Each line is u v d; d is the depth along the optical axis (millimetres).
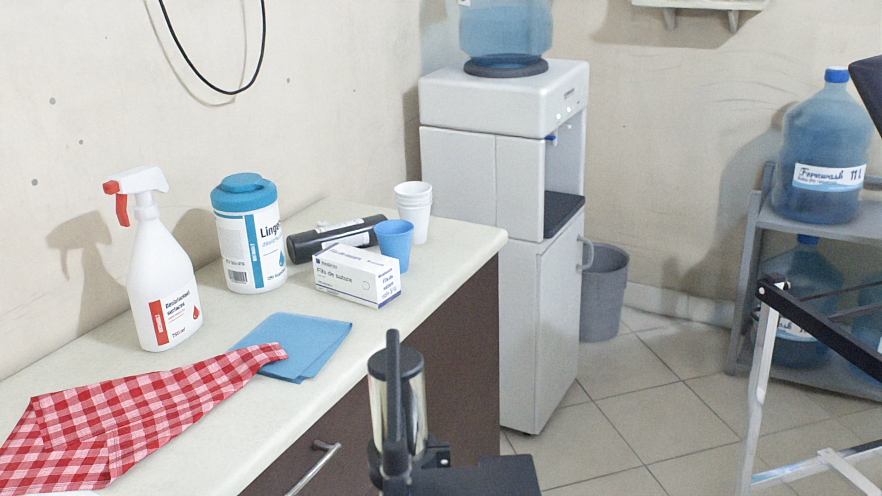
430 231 1536
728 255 2555
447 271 1375
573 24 2494
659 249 2662
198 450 957
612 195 2664
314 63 1615
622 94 2509
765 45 2254
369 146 1852
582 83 1949
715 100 2381
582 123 2028
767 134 2348
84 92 1151
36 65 1077
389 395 466
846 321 2459
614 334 2615
